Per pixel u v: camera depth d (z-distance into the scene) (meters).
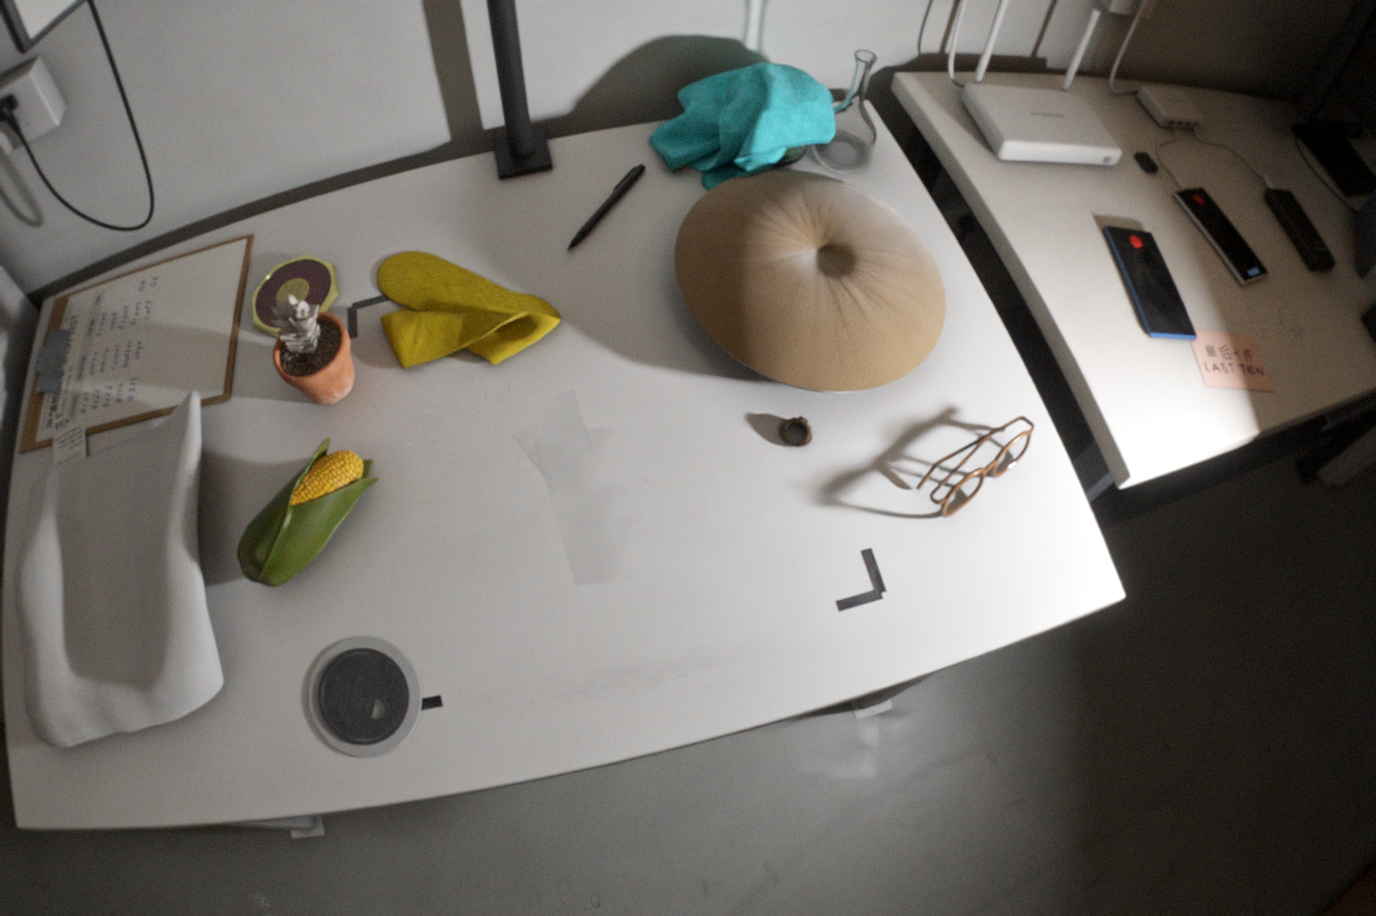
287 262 0.757
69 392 0.689
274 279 0.748
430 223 0.790
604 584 0.633
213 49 0.614
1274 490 1.500
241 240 0.777
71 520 0.611
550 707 0.590
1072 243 0.777
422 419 0.690
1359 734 1.232
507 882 1.148
